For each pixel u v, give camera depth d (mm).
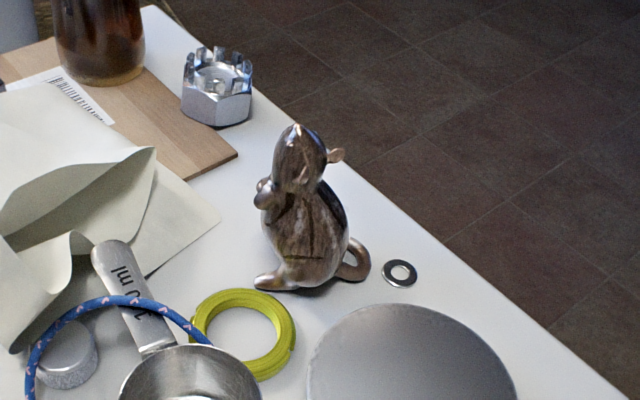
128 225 357
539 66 2009
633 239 1581
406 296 360
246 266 365
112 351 326
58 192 333
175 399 310
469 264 1494
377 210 399
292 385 321
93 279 335
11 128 382
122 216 361
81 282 332
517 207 1622
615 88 1966
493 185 1663
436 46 2036
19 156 378
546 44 2088
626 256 1545
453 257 380
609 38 2140
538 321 1408
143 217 363
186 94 421
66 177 325
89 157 385
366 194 407
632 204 1657
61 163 386
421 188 1637
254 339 336
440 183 1654
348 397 297
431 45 2038
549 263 1514
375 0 2180
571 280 1486
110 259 306
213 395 309
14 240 360
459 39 2070
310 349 335
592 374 338
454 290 365
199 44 494
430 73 1945
